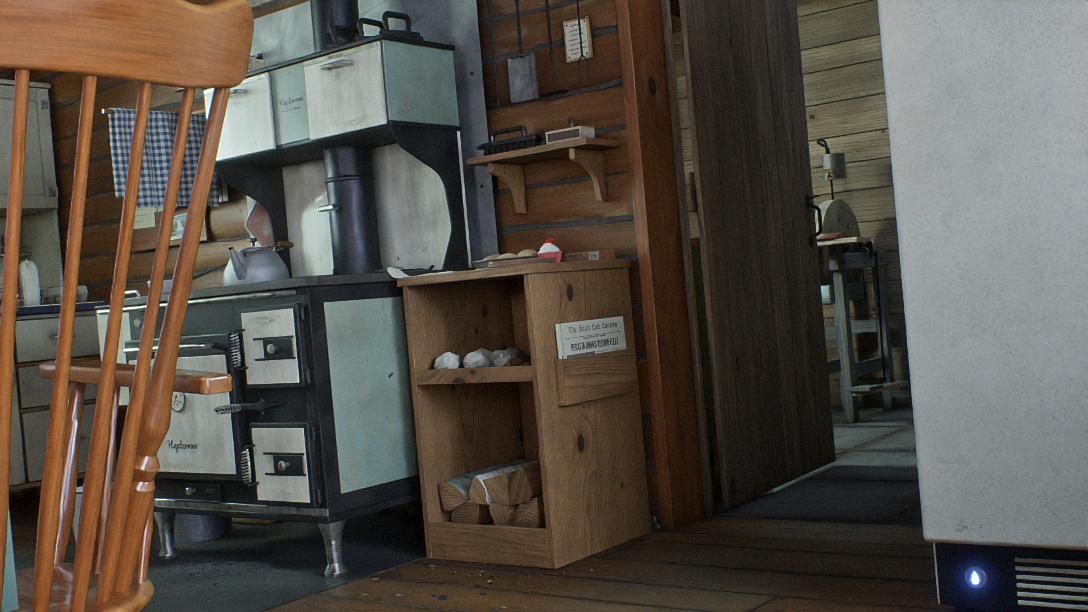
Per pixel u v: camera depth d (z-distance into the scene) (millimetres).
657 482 3429
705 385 3865
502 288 3634
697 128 3594
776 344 3960
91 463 1201
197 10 1162
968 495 2217
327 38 3769
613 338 3303
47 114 5165
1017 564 2213
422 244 3767
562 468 3106
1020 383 2148
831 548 3022
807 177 4277
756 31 3999
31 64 1019
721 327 3636
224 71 1223
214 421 3351
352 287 3269
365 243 3784
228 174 3962
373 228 3812
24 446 4693
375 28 3951
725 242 3700
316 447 3159
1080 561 2142
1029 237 2123
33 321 4745
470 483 3353
